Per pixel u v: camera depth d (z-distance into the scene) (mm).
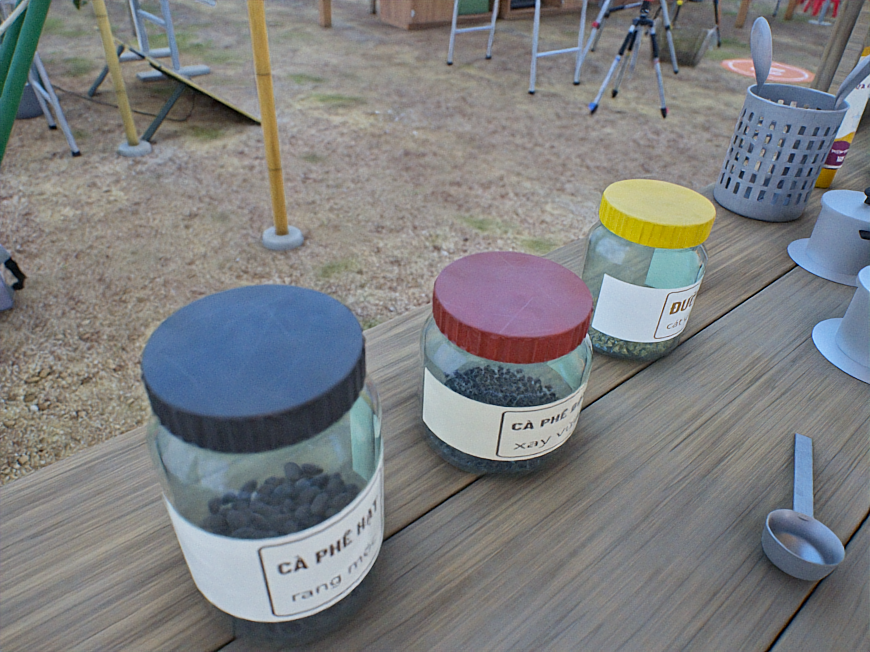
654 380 445
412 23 5667
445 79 4361
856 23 881
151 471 357
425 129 3457
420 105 3825
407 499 350
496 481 363
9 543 314
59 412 1554
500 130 3503
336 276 2145
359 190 2742
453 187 2816
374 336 473
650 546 331
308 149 3125
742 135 655
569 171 3042
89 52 4578
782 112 610
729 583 315
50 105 3530
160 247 2254
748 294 548
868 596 312
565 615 297
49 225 2354
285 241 2268
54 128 3205
